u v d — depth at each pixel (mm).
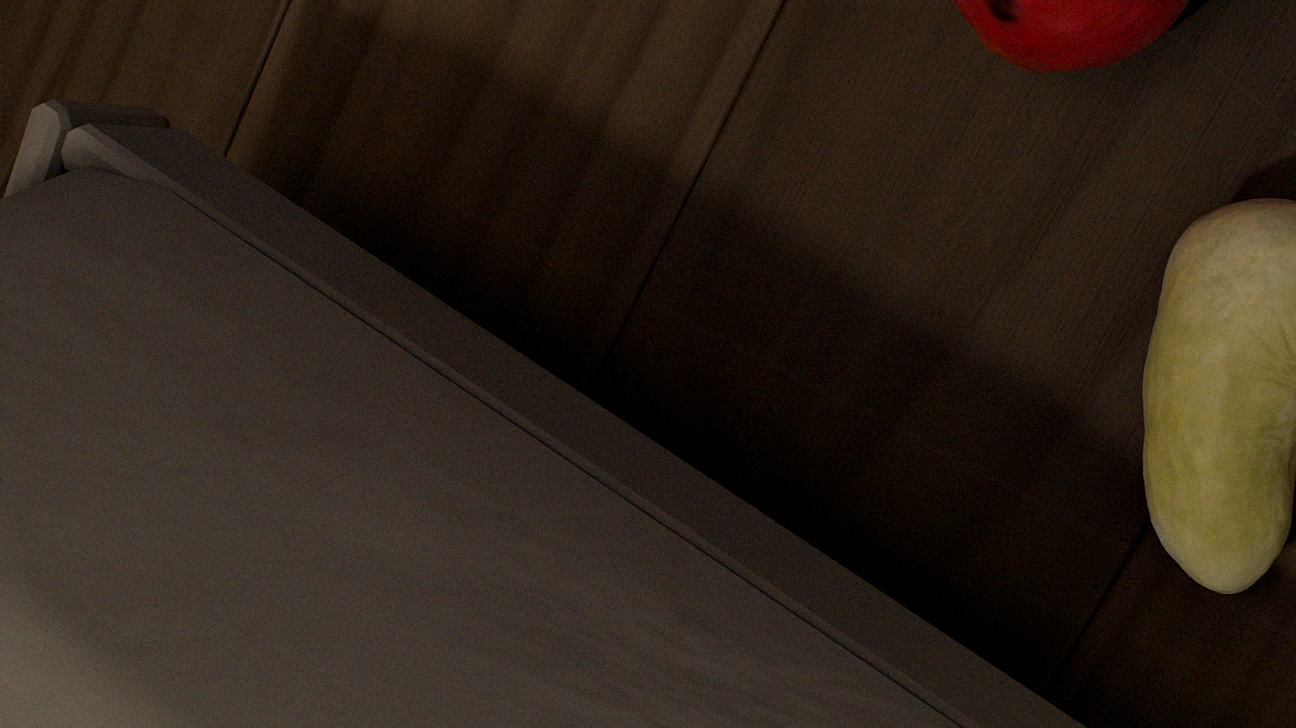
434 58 213
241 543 149
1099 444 185
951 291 190
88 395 157
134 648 138
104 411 156
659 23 201
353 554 151
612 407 207
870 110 192
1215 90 178
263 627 143
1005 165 187
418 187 215
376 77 216
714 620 156
